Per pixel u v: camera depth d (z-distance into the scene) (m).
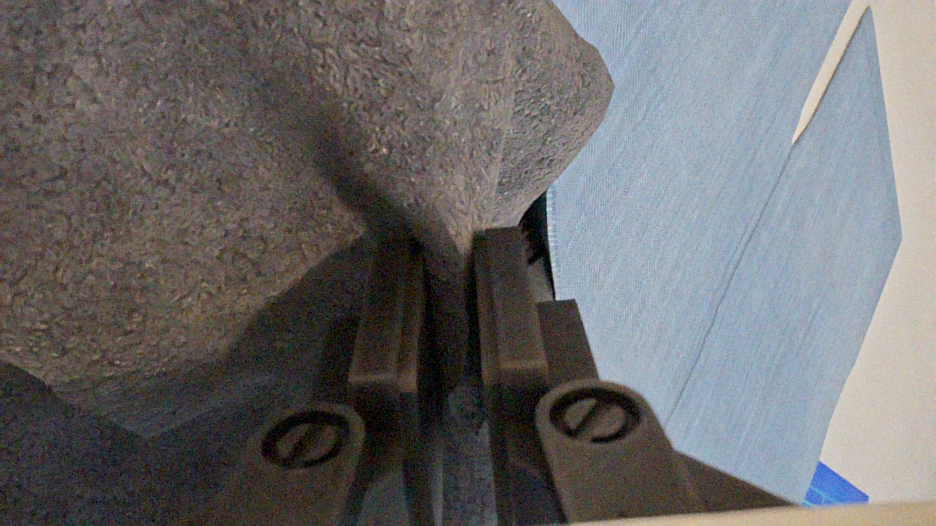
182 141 0.106
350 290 0.127
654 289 0.324
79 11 0.092
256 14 0.094
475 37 0.106
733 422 0.402
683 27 0.313
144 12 0.094
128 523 0.133
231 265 0.116
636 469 0.071
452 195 0.108
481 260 0.110
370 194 0.117
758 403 0.426
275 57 0.097
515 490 0.084
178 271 0.110
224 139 0.109
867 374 0.597
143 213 0.105
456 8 0.103
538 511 0.082
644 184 0.307
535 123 0.144
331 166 0.114
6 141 0.093
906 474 0.753
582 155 0.273
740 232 0.381
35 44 0.091
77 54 0.094
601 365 0.297
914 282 0.666
